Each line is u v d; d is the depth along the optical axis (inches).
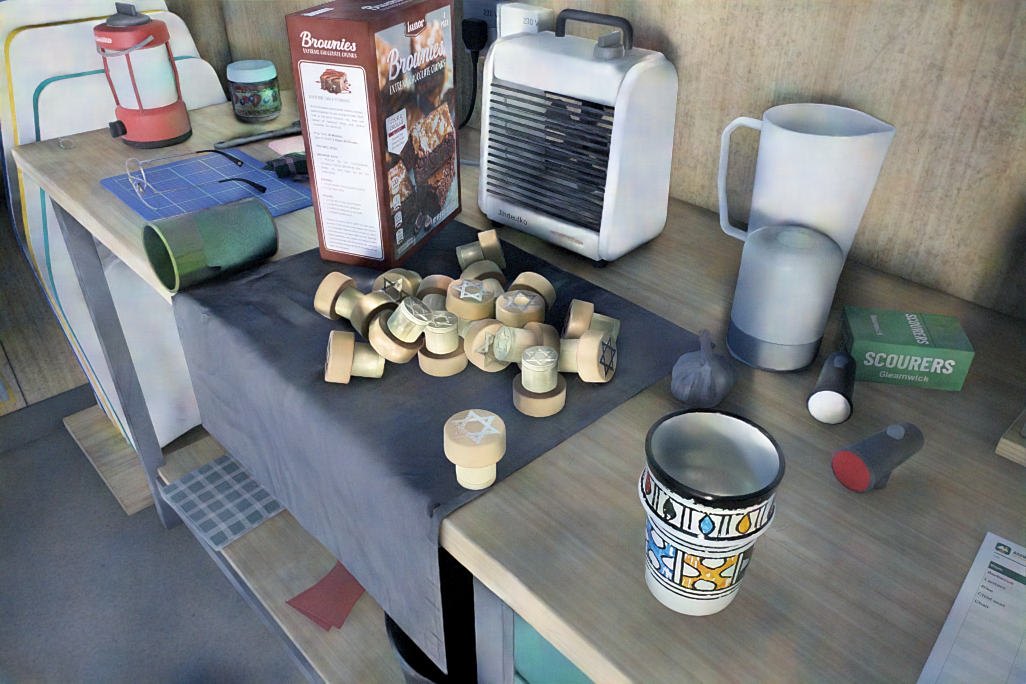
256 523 61.10
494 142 38.89
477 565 22.81
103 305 58.06
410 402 28.06
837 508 23.68
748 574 21.55
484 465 23.30
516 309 29.60
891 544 22.47
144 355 72.37
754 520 18.17
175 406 76.74
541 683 25.03
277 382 29.44
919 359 28.27
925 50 32.02
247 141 51.74
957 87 31.66
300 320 32.81
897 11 32.25
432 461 25.41
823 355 30.70
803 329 28.59
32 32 59.78
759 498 17.69
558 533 22.83
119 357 60.52
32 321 76.48
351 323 31.02
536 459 25.55
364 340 31.50
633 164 34.51
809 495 24.15
